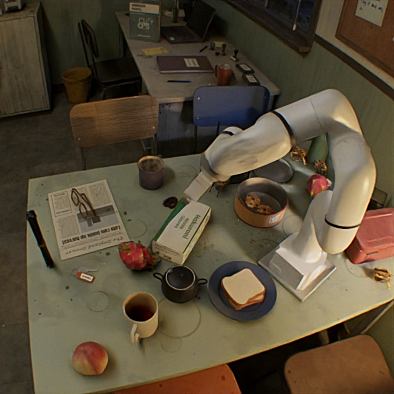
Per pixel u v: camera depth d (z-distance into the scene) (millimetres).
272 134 627
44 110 2783
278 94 1845
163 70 1842
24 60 2411
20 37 2274
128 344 806
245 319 863
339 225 684
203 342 828
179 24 2533
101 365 708
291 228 1125
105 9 2706
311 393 1000
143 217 1107
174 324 858
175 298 871
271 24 1707
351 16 1188
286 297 939
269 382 1436
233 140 655
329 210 681
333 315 903
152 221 1098
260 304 911
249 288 916
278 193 1184
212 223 1114
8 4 2167
